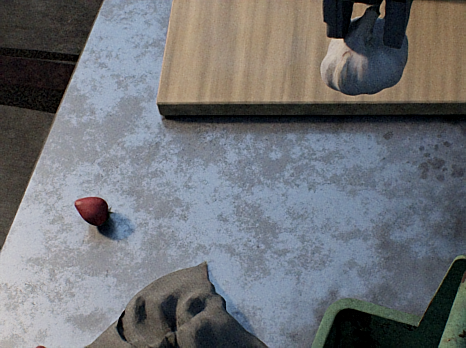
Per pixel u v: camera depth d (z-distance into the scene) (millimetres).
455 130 1112
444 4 1166
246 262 1064
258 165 1117
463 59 1128
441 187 1081
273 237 1074
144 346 998
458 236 1053
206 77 1153
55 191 1130
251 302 1043
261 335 1024
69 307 1061
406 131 1118
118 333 1017
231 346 1005
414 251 1050
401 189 1085
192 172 1122
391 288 1034
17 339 1051
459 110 1112
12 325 1059
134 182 1124
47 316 1059
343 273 1047
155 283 1046
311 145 1122
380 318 922
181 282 1044
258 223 1084
